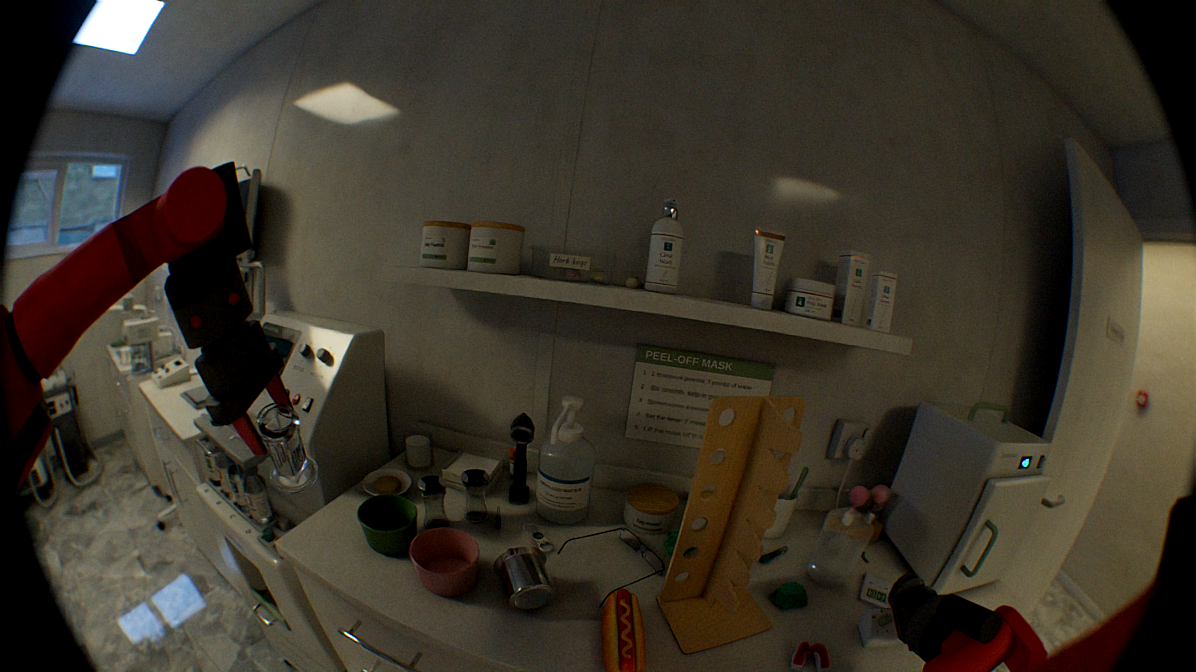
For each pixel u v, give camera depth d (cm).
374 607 37.2
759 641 40.1
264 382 27.8
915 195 62.4
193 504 66.4
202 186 15.8
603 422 82.2
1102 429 39.6
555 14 68.1
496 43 71.4
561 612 45.3
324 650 49.5
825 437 74.9
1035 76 40.5
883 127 61.1
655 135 70.6
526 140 74.7
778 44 61.9
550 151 74.4
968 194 58.7
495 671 37.9
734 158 68.9
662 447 81.0
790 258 70.5
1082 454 42.2
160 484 91.5
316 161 84.1
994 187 56.1
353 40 76.0
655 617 45.9
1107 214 29.6
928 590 29.1
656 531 66.8
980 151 55.2
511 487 76.3
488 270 65.0
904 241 65.0
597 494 79.9
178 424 59.2
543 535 62.4
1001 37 40.0
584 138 72.9
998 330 62.0
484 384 85.2
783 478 38.4
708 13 63.0
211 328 20.3
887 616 34.8
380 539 47.0
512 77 72.5
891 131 60.8
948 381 67.3
